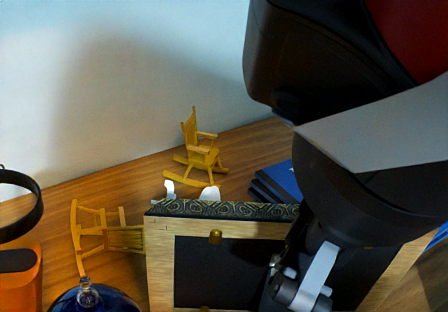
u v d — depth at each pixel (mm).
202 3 610
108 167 664
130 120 644
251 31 129
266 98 146
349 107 123
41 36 503
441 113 92
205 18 626
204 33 639
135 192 607
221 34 658
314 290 202
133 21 564
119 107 621
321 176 168
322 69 119
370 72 107
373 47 102
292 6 106
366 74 109
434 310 488
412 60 93
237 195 622
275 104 143
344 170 151
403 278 525
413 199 132
